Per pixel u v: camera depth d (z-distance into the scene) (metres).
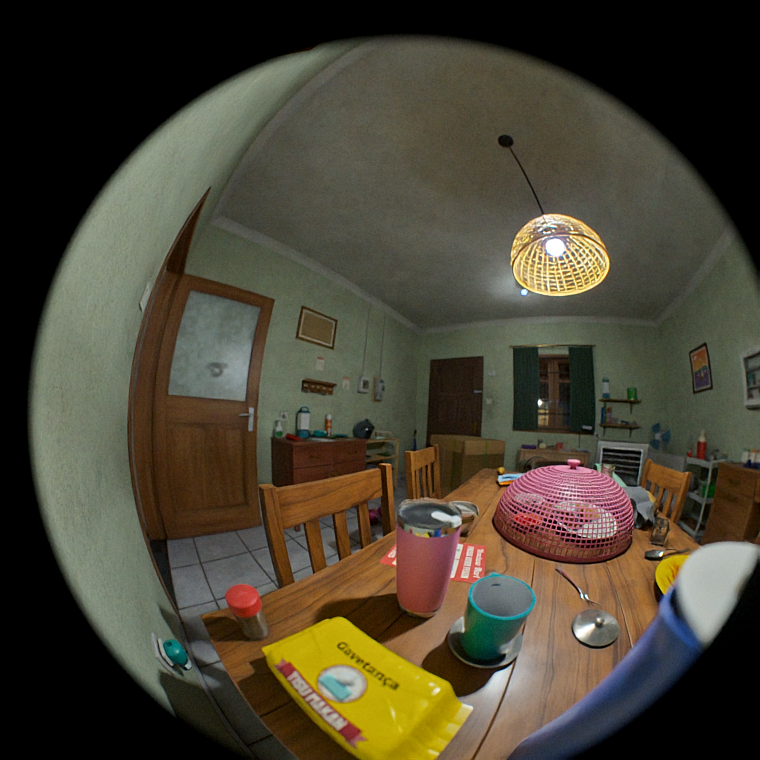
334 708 0.061
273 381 1.867
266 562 1.118
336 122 0.481
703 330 0.798
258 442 1.755
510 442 3.194
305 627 0.194
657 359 1.858
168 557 0.709
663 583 0.135
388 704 0.073
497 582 0.224
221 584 0.756
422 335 4.123
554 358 2.856
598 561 0.304
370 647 0.137
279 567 0.333
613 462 1.778
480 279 2.265
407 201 1.235
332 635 0.145
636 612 0.129
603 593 0.209
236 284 1.392
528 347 2.999
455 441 2.632
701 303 0.712
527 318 3.013
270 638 0.155
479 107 0.355
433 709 0.069
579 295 2.048
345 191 1.101
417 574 0.238
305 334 2.116
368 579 0.333
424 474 1.180
